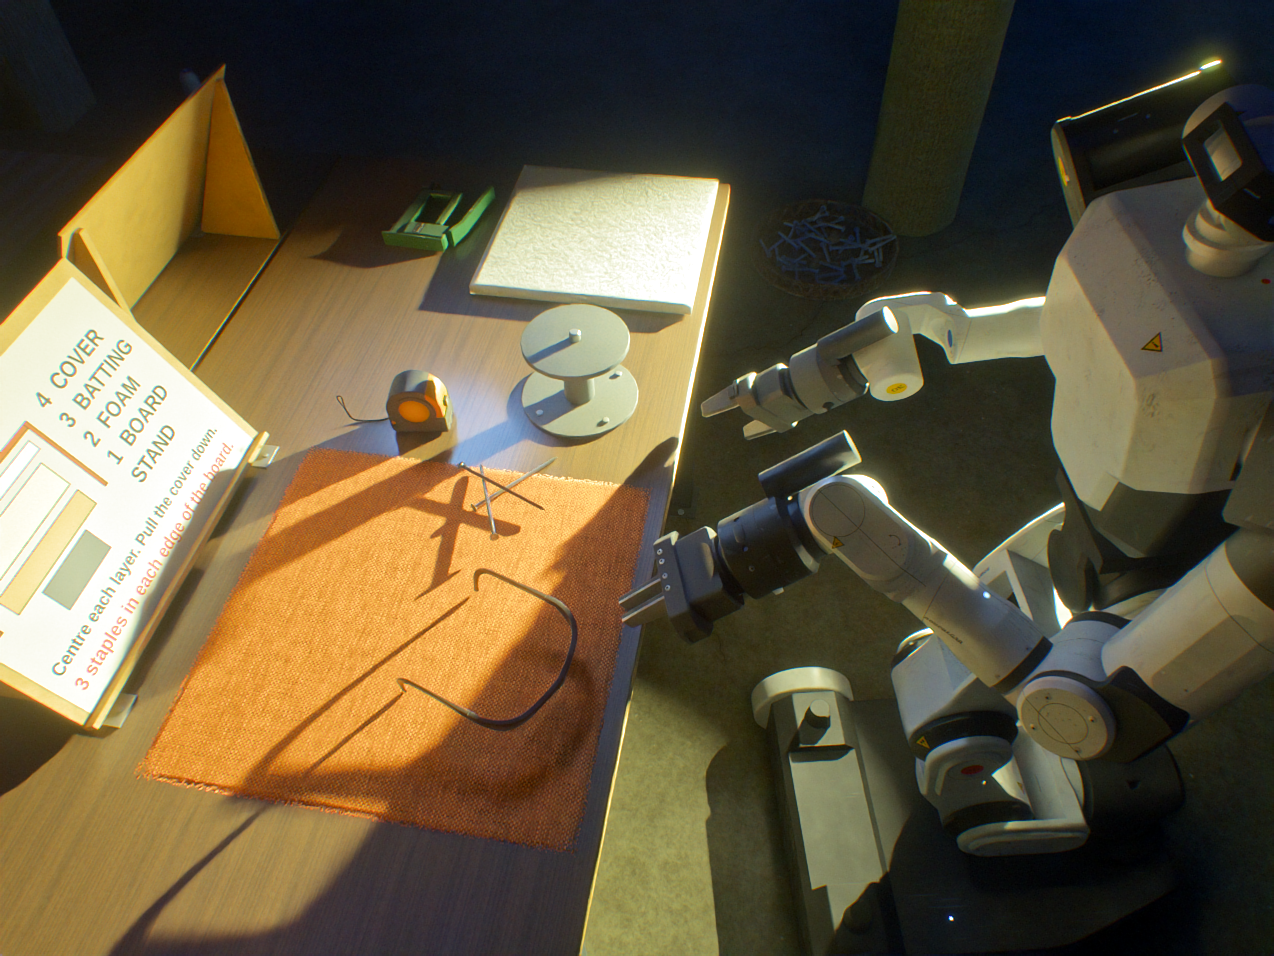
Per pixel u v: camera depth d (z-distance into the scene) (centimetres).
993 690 118.4
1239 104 67.7
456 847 95.1
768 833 180.6
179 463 119.6
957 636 84.9
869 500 84.8
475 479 126.5
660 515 121.9
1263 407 68.5
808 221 305.2
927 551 84.4
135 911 91.9
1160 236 76.7
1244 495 66.8
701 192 165.7
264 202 157.6
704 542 95.3
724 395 129.0
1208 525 82.9
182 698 106.5
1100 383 79.2
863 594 214.9
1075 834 147.7
